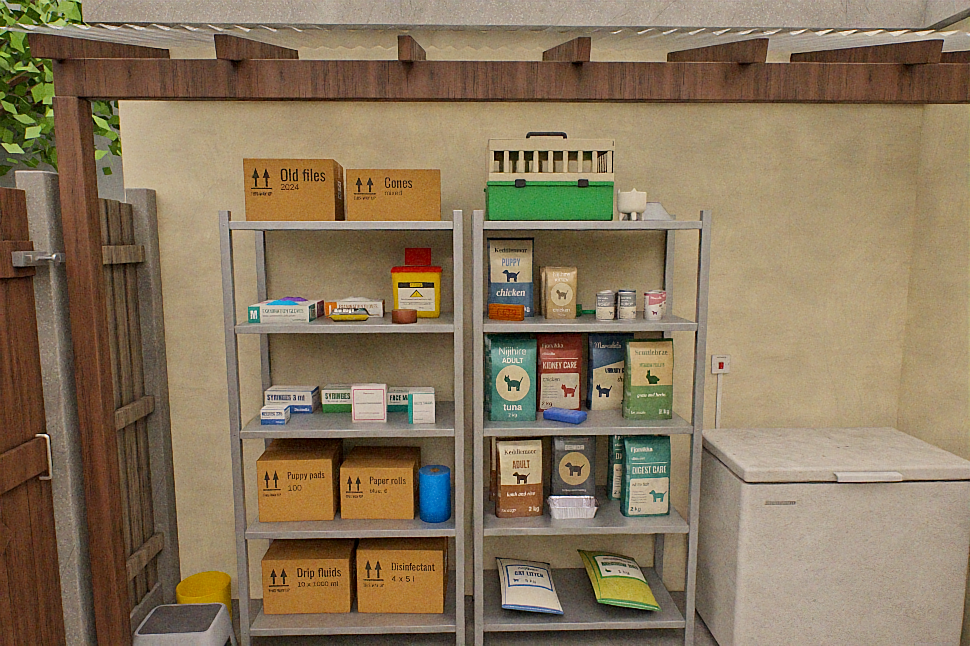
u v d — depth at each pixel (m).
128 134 2.788
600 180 2.473
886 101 2.131
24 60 5.966
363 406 2.597
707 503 2.762
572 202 2.481
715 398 3.016
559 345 2.747
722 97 2.105
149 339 2.804
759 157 2.880
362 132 2.816
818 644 2.493
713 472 2.694
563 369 2.741
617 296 2.671
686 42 2.343
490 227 2.421
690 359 2.989
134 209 2.732
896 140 2.888
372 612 2.710
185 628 2.468
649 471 2.653
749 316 2.971
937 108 2.787
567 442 2.798
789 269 2.949
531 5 2.693
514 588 2.734
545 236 2.897
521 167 2.458
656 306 2.586
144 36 2.174
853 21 2.740
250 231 2.856
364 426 2.554
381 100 2.102
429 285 2.641
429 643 2.731
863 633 2.493
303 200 2.492
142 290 2.776
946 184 2.738
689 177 2.882
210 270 2.873
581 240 2.904
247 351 2.924
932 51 1.989
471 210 2.873
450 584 2.933
